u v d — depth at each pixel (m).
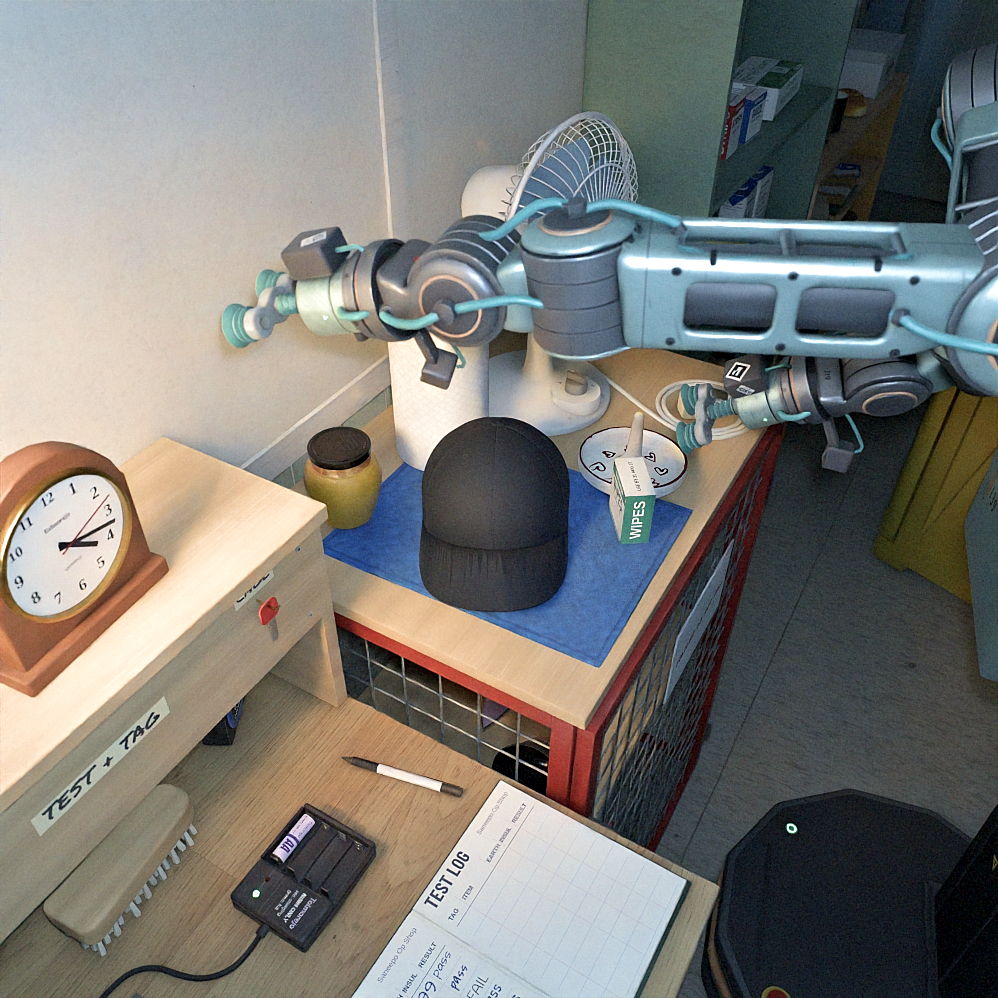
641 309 0.537
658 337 0.547
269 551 0.791
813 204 2.287
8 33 0.656
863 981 1.421
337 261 0.620
